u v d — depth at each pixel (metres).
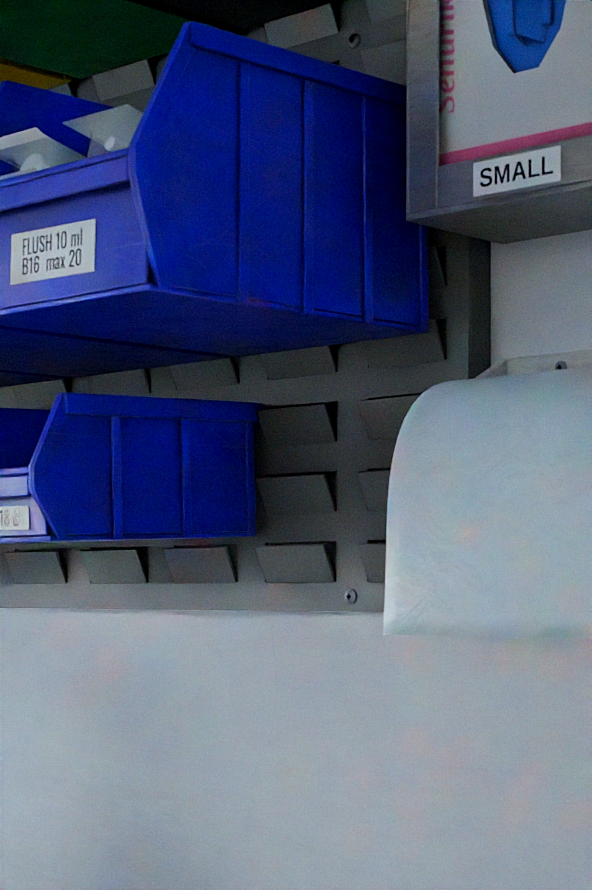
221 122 0.834
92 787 1.137
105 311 0.860
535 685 0.907
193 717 1.077
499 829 0.916
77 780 1.147
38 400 1.167
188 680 1.083
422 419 0.842
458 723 0.939
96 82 1.143
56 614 1.173
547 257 0.920
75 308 0.851
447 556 0.810
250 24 1.036
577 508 0.764
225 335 0.942
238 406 1.002
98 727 1.137
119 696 1.125
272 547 1.000
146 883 1.096
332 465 0.986
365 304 0.897
